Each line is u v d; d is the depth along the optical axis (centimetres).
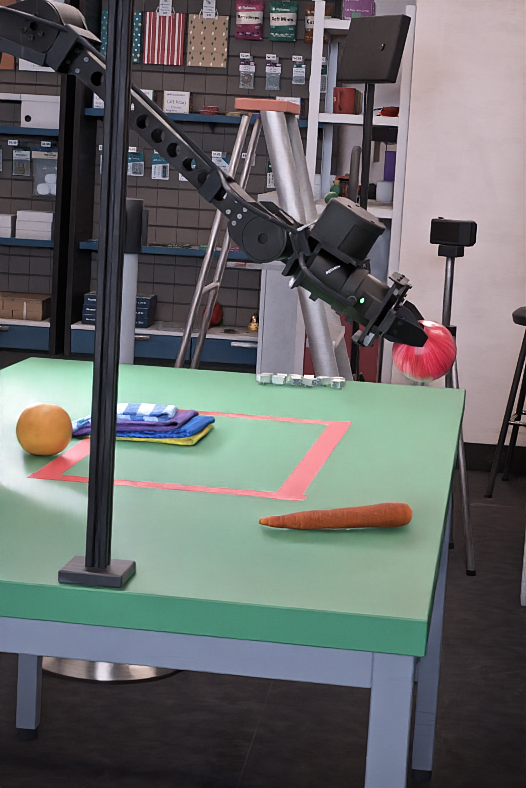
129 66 150.4
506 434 553.3
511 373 593.2
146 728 320.6
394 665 151.1
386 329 197.3
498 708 343.6
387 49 496.4
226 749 312.0
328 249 202.7
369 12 603.0
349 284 202.3
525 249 586.7
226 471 210.7
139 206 345.4
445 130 584.1
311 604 152.1
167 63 853.0
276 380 286.6
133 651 154.4
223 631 151.9
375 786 152.9
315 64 586.8
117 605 153.0
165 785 293.0
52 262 878.7
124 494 194.0
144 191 868.3
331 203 201.1
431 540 179.7
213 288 476.5
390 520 182.9
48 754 304.5
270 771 302.3
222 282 870.4
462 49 579.7
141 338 832.2
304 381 287.1
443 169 586.0
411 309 208.6
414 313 208.6
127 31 148.7
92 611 153.4
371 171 856.3
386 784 152.7
